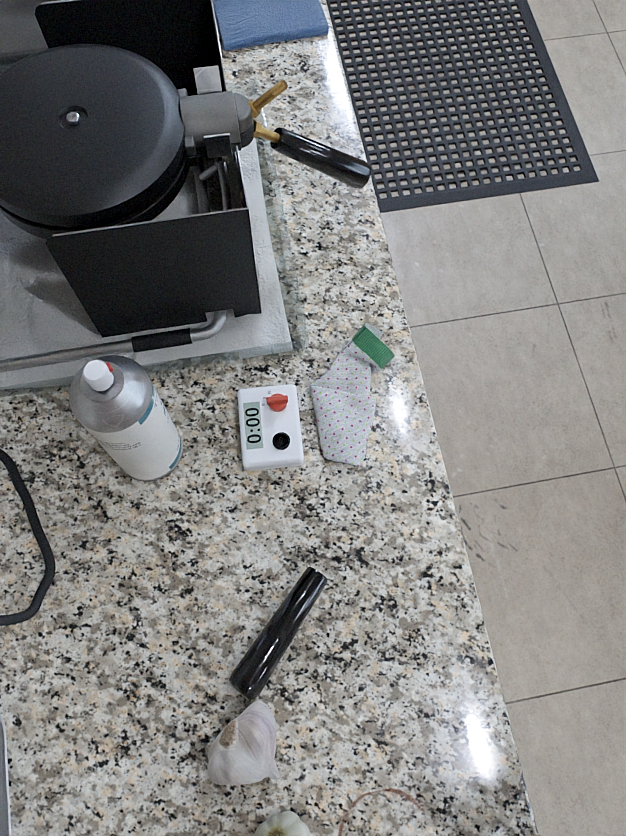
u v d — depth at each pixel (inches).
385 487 27.07
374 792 23.25
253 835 22.72
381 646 24.93
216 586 25.57
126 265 24.44
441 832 22.87
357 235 31.27
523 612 60.11
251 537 26.25
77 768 23.32
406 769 23.52
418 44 83.96
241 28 35.31
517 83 81.61
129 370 21.34
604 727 56.94
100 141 24.19
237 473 27.14
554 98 80.87
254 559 25.95
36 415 27.83
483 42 84.29
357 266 30.68
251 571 25.79
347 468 27.31
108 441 22.20
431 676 24.60
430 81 81.48
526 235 74.28
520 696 57.66
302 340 29.30
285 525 26.44
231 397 28.30
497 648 58.99
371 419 27.40
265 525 26.43
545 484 64.32
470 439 65.76
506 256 73.26
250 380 28.59
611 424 66.62
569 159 77.70
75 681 24.29
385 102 80.10
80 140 24.19
